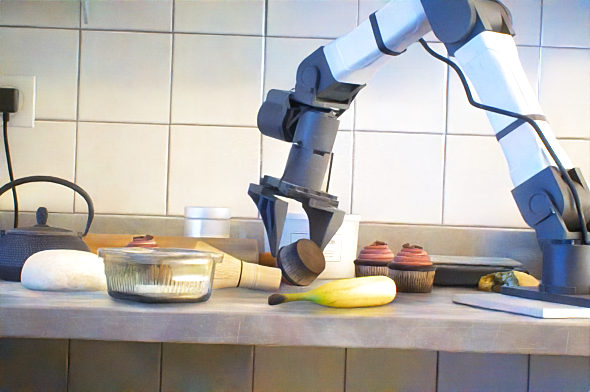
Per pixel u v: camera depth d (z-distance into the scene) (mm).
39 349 2226
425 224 2244
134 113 2230
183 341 1454
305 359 2237
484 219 2244
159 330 1452
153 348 2231
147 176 2231
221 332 1454
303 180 1893
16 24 2225
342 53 1849
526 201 1624
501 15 1731
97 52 2229
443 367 2243
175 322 1453
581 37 2249
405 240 2221
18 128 2225
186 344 2232
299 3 2237
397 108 2241
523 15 2246
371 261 1894
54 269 1628
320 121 1887
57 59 2227
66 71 2227
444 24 1710
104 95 2229
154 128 2231
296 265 1848
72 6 2228
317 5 2238
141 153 2230
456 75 2243
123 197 2230
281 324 1455
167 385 2231
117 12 2230
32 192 2226
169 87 2232
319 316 1457
